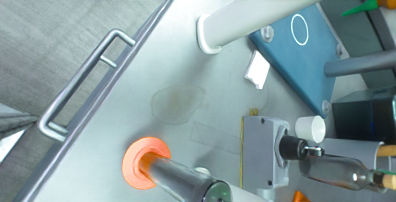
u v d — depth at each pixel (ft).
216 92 0.723
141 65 0.575
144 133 0.569
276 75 0.926
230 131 0.750
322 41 1.098
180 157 0.628
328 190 1.138
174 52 0.637
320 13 1.102
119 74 0.566
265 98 0.874
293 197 0.948
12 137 2.171
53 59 2.784
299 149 0.600
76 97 2.911
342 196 1.230
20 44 2.598
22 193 1.061
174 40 0.639
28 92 2.616
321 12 1.209
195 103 0.670
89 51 3.038
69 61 2.888
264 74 0.843
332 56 1.156
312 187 1.046
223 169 0.722
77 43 2.956
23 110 2.579
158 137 0.592
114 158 0.522
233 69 0.776
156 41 0.605
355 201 1.331
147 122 0.576
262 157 0.689
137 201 0.548
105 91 0.587
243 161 0.758
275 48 0.857
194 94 0.670
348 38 1.491
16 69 2.563
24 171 2.552
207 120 0.694
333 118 1.220
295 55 0.940
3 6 2.527
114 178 0.519
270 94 0.894
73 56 2.919
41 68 2.705
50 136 0.695
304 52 0.987
